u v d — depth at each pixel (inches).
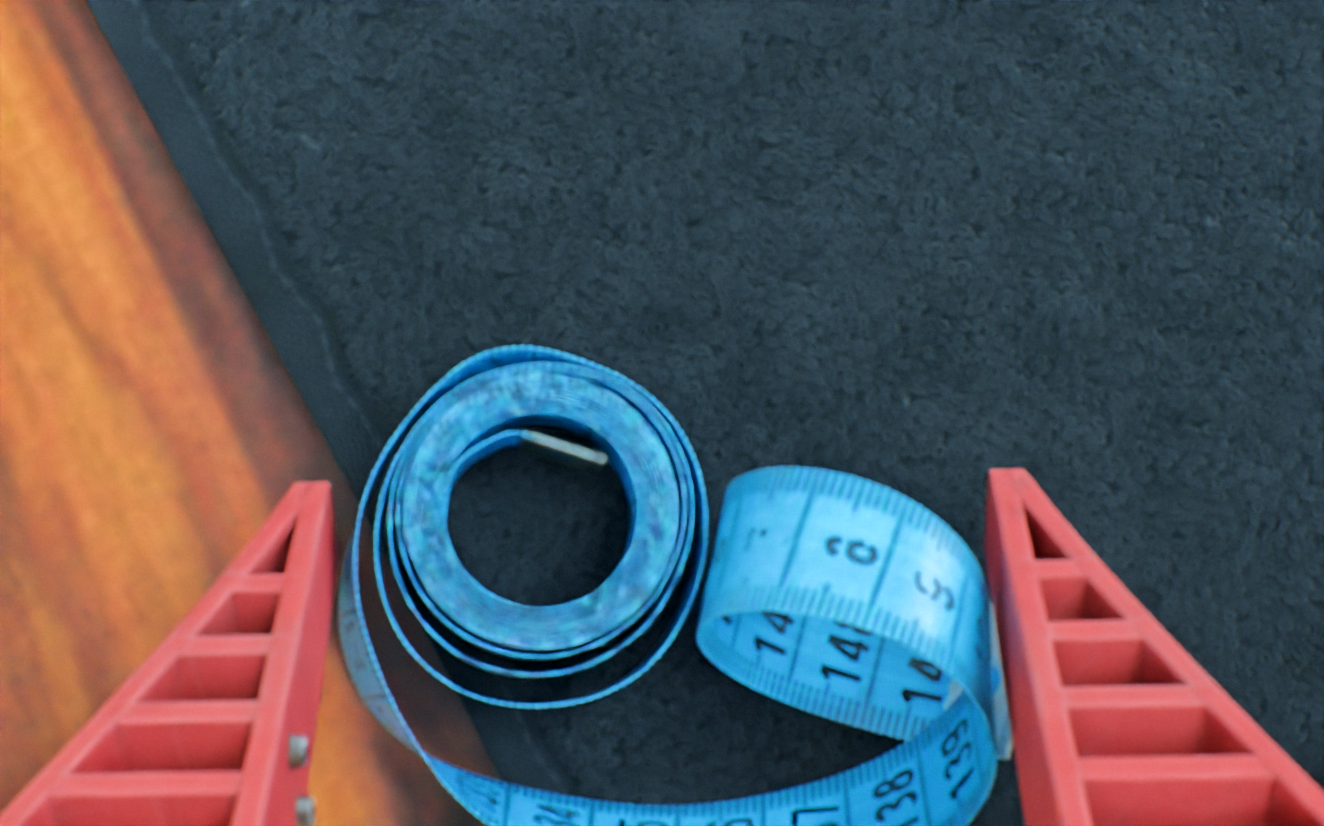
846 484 11.58
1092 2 13.20
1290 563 12.90
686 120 13.11
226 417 13.07
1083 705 10.63
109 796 10.32
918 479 12.93
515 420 12.47
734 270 13.03
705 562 12.87
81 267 13.15
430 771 12.90
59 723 12.90
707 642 12.16
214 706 10.78
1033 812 10.76
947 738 12.20
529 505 12.89
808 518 11.53
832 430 12.95
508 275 13.02
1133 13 13.20
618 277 13.02
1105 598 11.28
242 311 13.13
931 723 12.37
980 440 12.95
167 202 13.19
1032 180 13.10
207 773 10.40
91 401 13.08
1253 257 13.07
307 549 11.75
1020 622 11.13
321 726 12.91
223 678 11.17
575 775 12.75
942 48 13.17
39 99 13.24
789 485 11.67
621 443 12.32
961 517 12.91
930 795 12.12
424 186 13.06
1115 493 12.93
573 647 12.82
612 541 12.88
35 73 13.25
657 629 12.83
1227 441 12.96
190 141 13.07
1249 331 13.03
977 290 13.03
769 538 11.58
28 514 13.01
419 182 13.06
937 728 12.31
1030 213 13.08
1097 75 13.16
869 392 12.97
